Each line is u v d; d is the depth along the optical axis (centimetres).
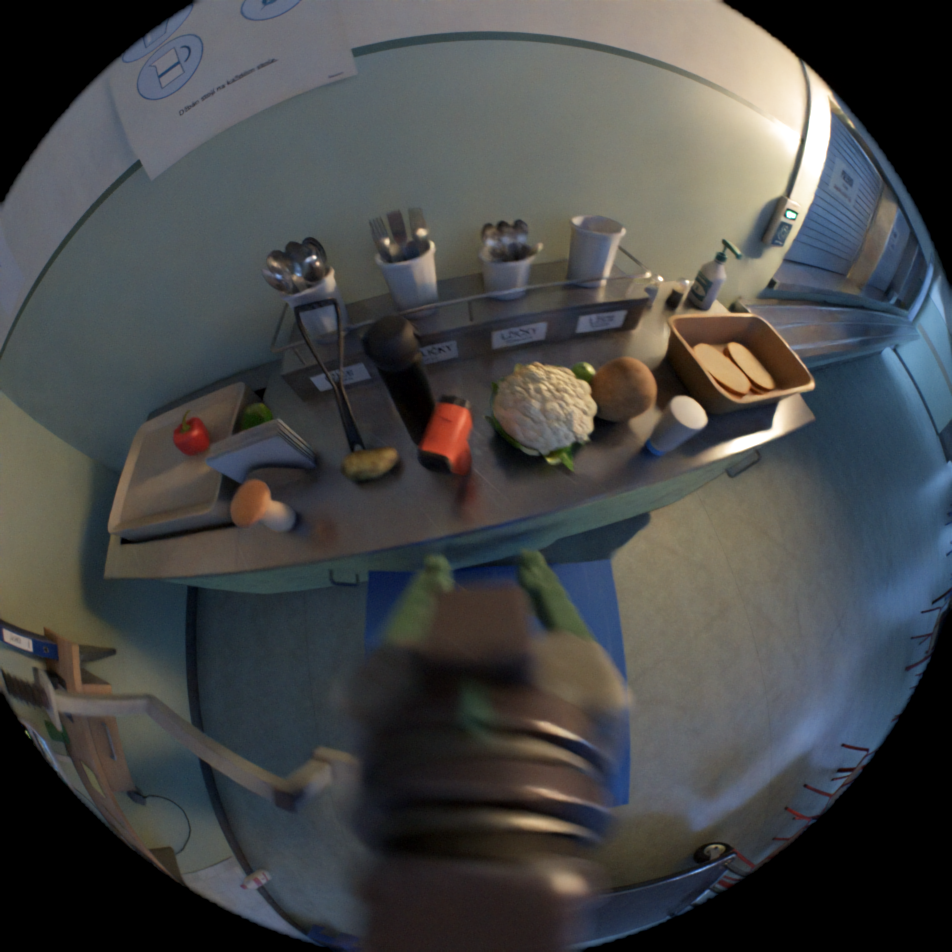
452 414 34.0
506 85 28.9
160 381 62.7
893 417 105.2
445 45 21.9
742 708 66.4
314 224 45.0
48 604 37.2
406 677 7.2
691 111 28.2
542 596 14.1
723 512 111.0
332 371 54.5
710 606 92.7
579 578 49.3
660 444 41.2
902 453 88.2
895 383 119.7
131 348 50.6
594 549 113.4
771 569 92.7
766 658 74.0
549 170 43.4
